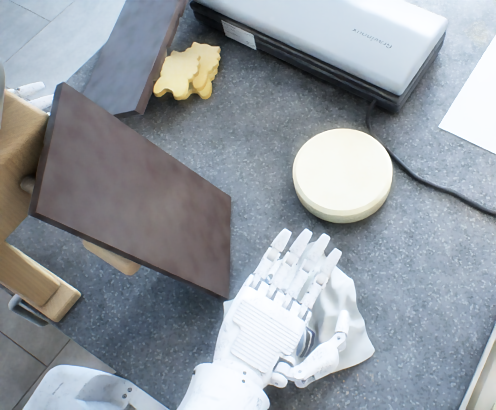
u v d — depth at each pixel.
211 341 0.690
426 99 0.859
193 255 0.669
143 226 0.607
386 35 0.825
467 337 0.686
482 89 0.864
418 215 0.766
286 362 0.584
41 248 0.755
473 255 0.737
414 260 0.735
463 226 0.757
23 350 1.588
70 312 0.712
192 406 0.497
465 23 0.932
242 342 0.570
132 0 0.927
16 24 2.194
